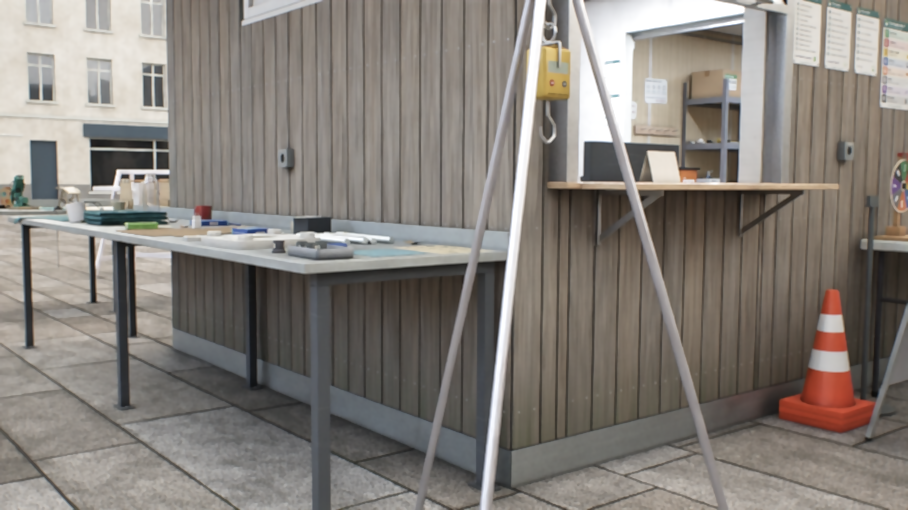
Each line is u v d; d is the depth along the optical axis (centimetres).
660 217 323.5
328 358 244.7
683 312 336.0
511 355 282.7
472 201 293.7
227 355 458.4
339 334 366.6
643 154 352.3
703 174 812.7
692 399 215.3
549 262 289.4
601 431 311.5
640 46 746.0
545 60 199.5
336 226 361.3
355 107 348.5
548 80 200.3
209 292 472.8
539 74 200.6
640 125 753.0
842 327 363.7
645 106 755.3
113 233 360.5
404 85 321.5
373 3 335.0
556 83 202.0
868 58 409.5
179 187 499.7
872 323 430.4
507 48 276.5
